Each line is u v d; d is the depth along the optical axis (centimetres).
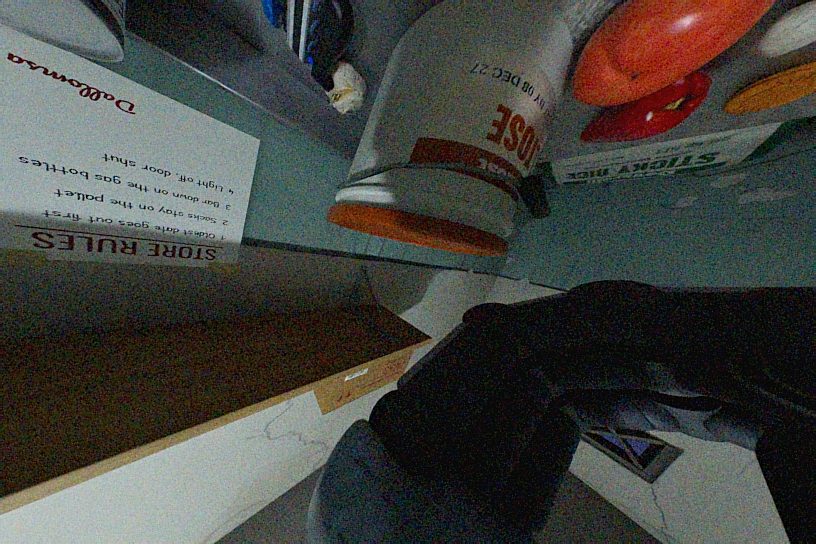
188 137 24.0
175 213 25.8
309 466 74.4
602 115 20.4
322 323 40.8
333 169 36.8
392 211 15.5
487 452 5.7
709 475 73.8
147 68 20.5
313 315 43.7
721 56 14.8
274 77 24.7
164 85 21.6
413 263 65.9
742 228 75.5
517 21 13.8
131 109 20.8
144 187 23.3
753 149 62.1
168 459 38.3
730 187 78.6
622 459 91.0
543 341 6.6
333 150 33.1
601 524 81.0
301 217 36.5
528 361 7.6
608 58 12.7
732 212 77.5
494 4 13.7
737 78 16.0
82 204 21.1
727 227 77.9
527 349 7.1
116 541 38.0
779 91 15.5
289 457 63.8
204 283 30.9
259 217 32.2
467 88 14.4
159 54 19.5
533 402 6.6
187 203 26.1
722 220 78.9
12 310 21.0
